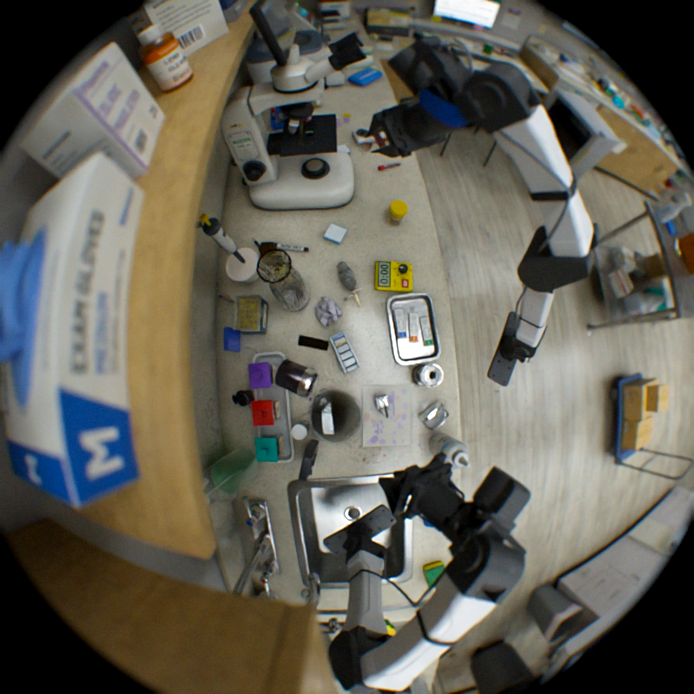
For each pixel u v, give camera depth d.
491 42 1.007
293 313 0.650
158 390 0.151
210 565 0.436
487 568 0.175
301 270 0.661
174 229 0.164
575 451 1.427
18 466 0.083
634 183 1.549
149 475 0.145
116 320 0.146
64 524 0.150
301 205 0.652
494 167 1.681
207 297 0.611
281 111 0.403
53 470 0.083
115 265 0.144
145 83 0.202
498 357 0.615
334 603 0.559
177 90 0.190
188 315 0.171
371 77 0.721
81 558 0.102
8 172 0.081
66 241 0.097
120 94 0.106
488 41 1.007
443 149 1.611
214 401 0.607
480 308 1.561
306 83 0.326
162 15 0.109
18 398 0.085
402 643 0.173
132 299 0.159
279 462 0.592
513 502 0.233
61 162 0.105
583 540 1.314
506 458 1.453
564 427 1.454
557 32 0.602
